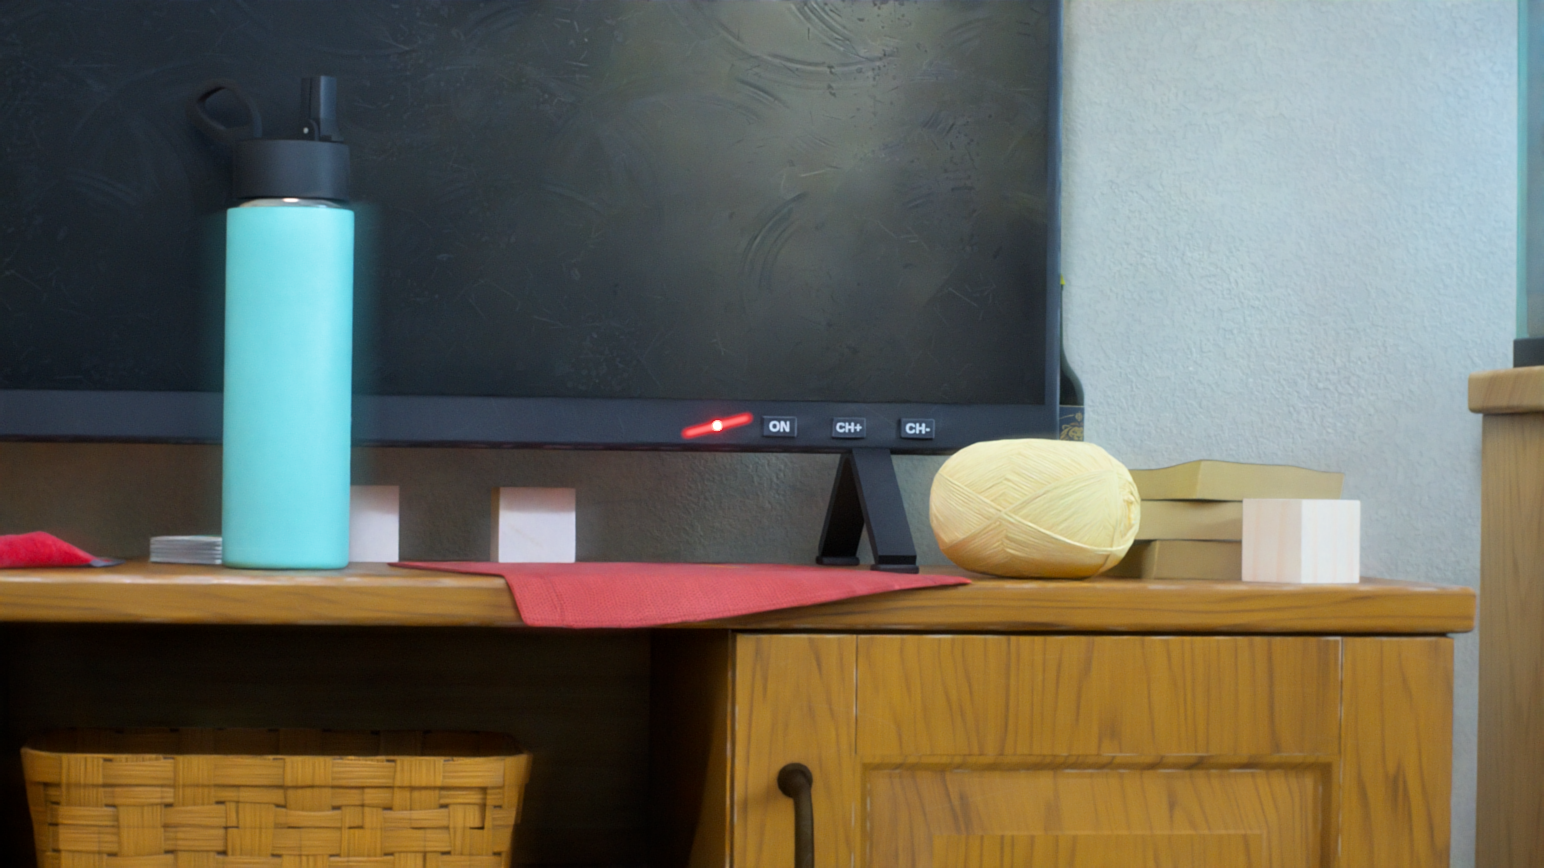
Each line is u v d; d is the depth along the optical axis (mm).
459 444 2440
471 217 2440
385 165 2432
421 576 2179
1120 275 2692
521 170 2445
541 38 2447
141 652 2569
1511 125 2734
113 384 2407
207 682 2576
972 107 2487
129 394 2409
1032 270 2492
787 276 2469
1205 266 2701
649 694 2619
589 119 2451
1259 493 2359
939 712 2213
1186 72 2700
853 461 2471
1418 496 2723
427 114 2436
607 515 2639
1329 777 2250
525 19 2445
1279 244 2709
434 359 2436
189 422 2415
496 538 2528
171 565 2338
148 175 2411
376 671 2592
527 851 2606
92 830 2207
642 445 2457
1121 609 2226
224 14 2418
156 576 2149
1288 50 2711
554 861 2609
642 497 2643
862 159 2476
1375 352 2719
